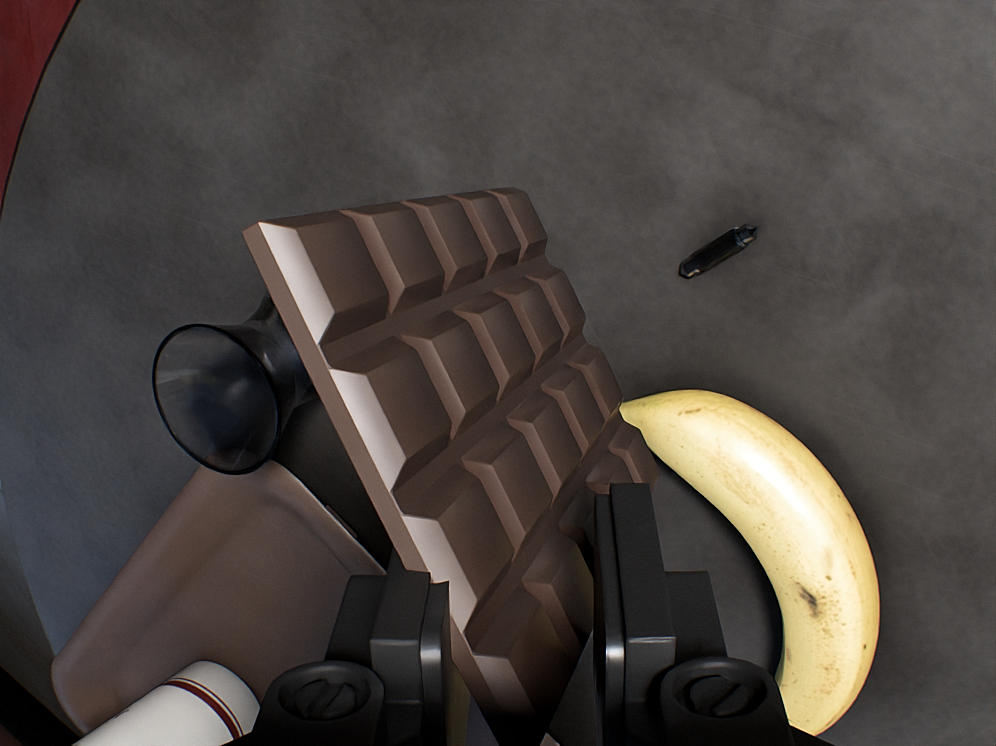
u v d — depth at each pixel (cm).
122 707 66.8
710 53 37.9
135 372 55.3
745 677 11.3
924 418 39.5
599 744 13.4
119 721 54.7
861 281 38.7
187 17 46.2
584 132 41.0
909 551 41.6
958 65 34.4
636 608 12.0
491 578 13.6
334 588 54.5
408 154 44.4
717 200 39.9
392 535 12.9
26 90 88.6
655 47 38.7
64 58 49.9
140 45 47.8
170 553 56.3
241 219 49.0
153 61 47.8
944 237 36.8
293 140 46.3
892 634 43.2
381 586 14.2
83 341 56.1
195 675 59.3
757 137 38.4
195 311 52.0
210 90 47.1
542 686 13.6
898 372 39.3
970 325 37.5
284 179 47.2
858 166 37.2
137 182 50.7
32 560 65.5
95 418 57.9
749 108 38.1
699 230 40.6
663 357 43.1
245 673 60.1
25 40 86.7
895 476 40.8
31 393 59.6
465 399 15.4
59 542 63.5
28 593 196.1
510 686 13.1
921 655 43.0
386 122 44.2
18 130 90.6
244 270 49.9
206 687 58.5
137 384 55.5
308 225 13.1
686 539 45.6
